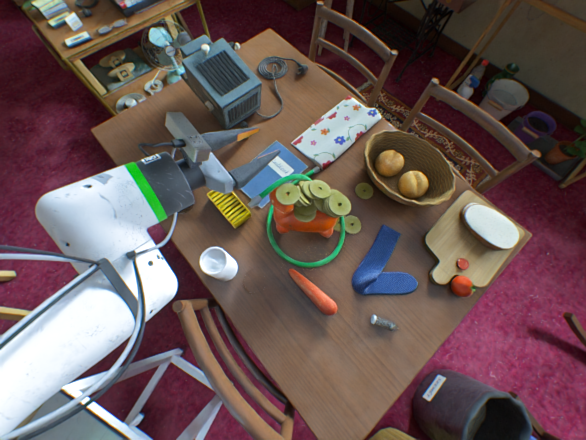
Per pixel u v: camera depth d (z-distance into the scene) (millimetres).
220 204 736
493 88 1730
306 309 658
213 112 825
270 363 613
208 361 515
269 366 611
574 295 1402
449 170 725
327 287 678
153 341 1312
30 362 268
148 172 382
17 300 1383
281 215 636
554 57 1650
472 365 1278
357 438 562
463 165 1694
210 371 507
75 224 335
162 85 1667
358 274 684
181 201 415
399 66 2031
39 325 290
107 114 1846
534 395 1234
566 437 1177
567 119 1786
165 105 902
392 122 1820
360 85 1957
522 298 1395
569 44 1567
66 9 1166
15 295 1392
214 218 748
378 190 783
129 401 1219
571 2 1463
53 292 1398
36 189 1625
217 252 597
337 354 621
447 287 679
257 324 644
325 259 690
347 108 893
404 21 2196
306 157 826
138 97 1630
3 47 2088
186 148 374
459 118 1844
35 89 1928
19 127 1800
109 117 1836
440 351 1300
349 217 740
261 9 2282
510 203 1601
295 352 622
